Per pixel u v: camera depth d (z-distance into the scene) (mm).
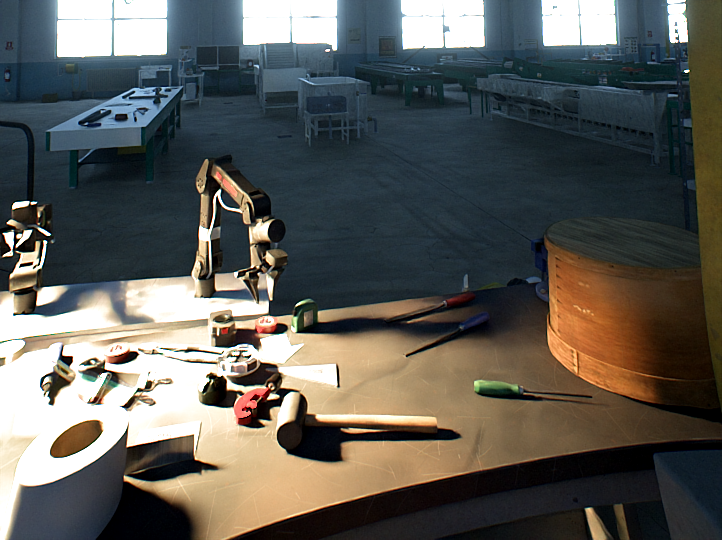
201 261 1833
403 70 14963
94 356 1480
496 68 12386
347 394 1293
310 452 1118
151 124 6617
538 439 1146
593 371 1314
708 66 543
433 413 1222
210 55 19773
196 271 1835
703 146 549
